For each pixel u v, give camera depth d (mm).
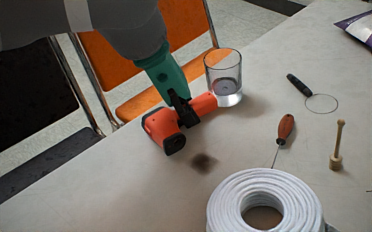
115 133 899
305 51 1031
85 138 1307
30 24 607
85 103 1335
